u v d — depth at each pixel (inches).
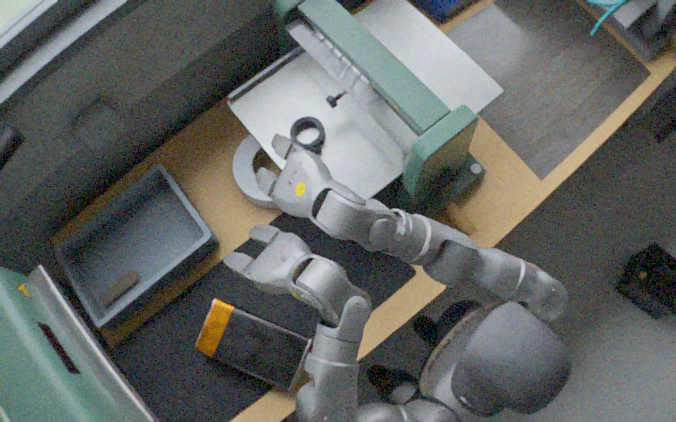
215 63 42.97
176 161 44.57
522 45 46.41
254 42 44.28
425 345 73.40
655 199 77.74
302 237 42.02
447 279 28.76
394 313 40.06
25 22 27.41
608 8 40.71
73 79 32.87
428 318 73.85
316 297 24.98
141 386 39.01
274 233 30.42
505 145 43.60
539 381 22.53
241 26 41.33
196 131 45.31
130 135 42.46
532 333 23.31
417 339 73.71
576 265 75.47
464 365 24.44
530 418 69.36
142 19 33.25
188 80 42.28
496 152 43.45
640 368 70.15
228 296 40.91
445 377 30.42
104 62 33.85
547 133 43.72
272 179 29.91
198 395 38.72
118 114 39.29
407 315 39.97
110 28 31.79
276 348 37.07
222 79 45.47
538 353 22.78
